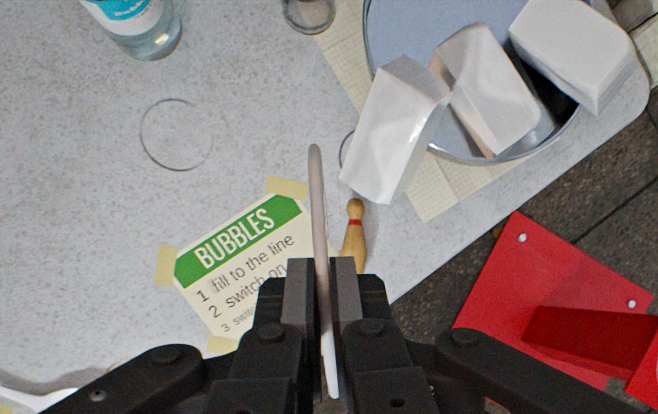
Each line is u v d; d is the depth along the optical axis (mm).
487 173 599
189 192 544
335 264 142
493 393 104
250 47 535
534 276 1382
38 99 505
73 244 531
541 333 1290
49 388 546
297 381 101
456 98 551
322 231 143
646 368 789
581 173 1378
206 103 535
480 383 105
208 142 541
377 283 143
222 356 113
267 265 569
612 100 615
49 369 544
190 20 521
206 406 85
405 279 600
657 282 1466
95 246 535
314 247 143
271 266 570
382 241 589
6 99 500
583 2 565
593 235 1409
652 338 789
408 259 597
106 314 546
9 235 518
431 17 562
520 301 1385
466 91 524
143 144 529
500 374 104
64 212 525
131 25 447
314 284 138
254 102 543
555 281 1395
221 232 555
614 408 98
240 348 107
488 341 114
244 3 528
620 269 1439
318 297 146
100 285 541
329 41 547
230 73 535
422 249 598
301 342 110
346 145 566
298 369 103
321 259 142
